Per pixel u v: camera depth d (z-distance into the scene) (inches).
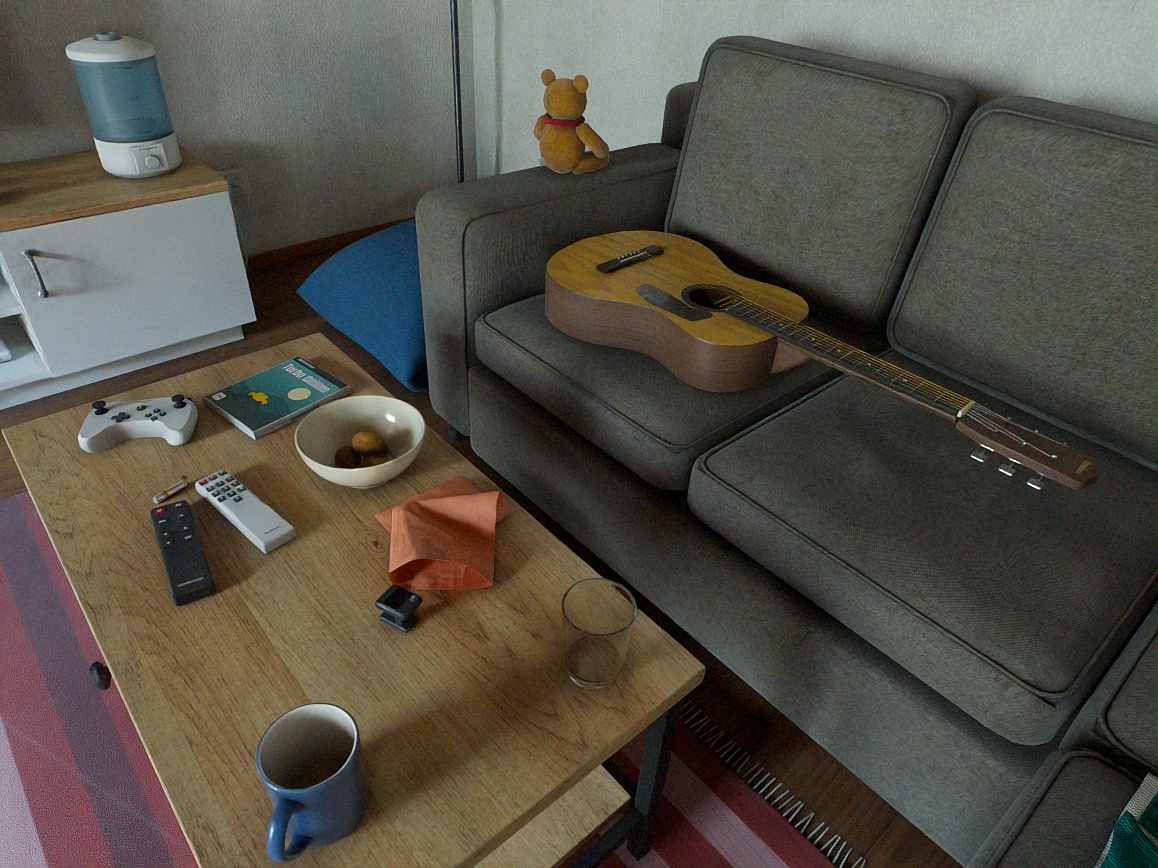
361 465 40.72
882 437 47.32
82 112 79.04
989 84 58.76
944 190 50.68
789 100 56.46
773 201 58.77
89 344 72.70
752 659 47.28
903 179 51.64
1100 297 44.65
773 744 48.53
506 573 36.52
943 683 36.70
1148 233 42.27
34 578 55.90
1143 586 39.38
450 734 29.64
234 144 90.28
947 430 48.14
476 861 26.64
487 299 60.14
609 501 52.97
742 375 49.42
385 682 31.35
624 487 51.27
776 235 58.96
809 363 54.76
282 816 23.45
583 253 58.17
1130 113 52.83
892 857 43.23
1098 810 28.59
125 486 40.03
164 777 27.67
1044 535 40.21
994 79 58.38
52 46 74.90
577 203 61.82
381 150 102.89
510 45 98.68
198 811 26.76
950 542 39.53
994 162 47.23
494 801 27.61
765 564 43.24
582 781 39.98
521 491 62.34
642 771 37.75
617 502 52.27
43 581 55.72
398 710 30.35
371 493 40.59
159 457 42.05
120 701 48.29
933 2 59.63
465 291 58.97
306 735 26.85
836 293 56.71
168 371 79.13
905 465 44.93
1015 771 35.88
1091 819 28.29
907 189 51.78
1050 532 40.44
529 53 96.52
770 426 48.05
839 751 44.25
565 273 55.14
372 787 27.79
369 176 103.54
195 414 43.98
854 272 55.33
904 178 51.59
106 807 42.95
